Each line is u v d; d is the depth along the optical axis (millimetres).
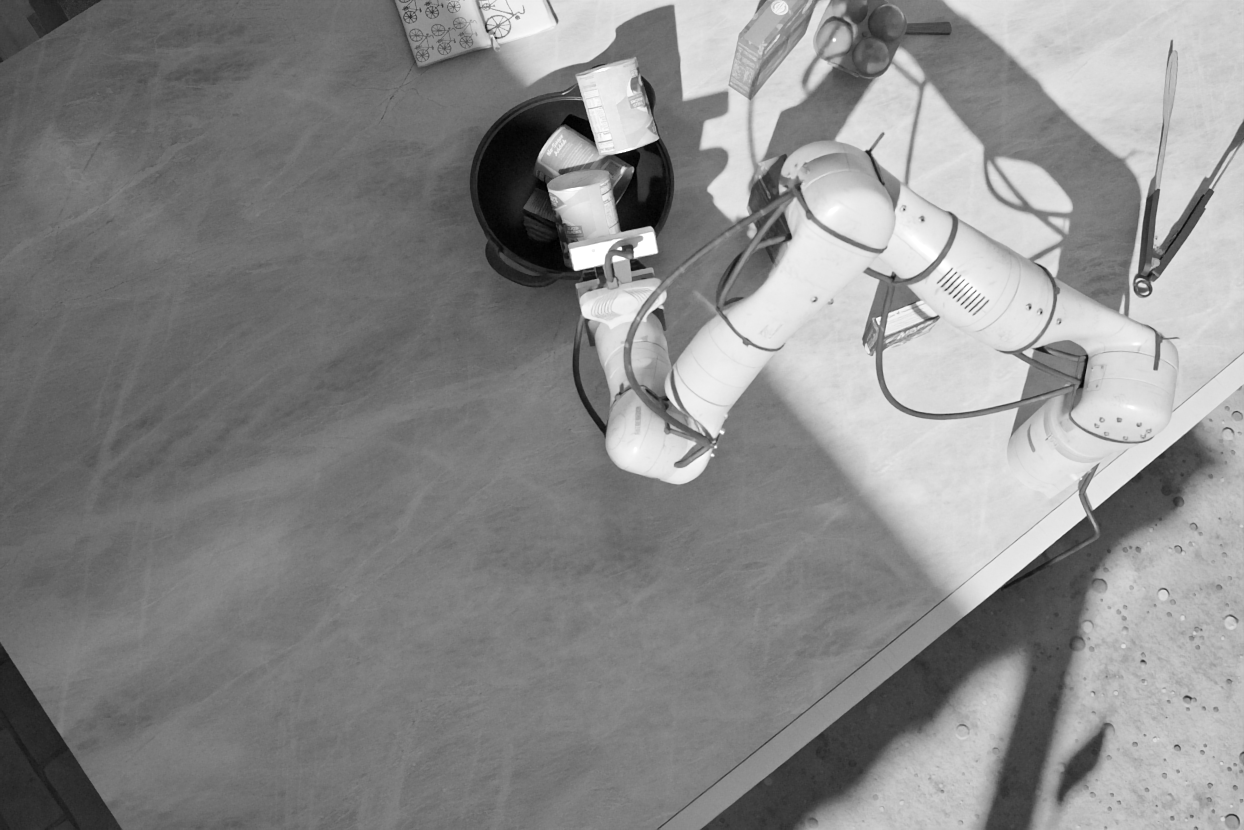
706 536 1688
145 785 1583
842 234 1215
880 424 1734
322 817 1581
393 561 1666
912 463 1722
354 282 1762
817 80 1865
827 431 1729
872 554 1688
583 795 1598
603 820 1591
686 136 1835
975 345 1768
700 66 1865
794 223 1234
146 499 1676
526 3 1871
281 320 1745
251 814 1579
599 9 1884
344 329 1745
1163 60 1894
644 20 1881
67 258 1759
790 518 1697
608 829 1589
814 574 1679
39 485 1676
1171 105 1837
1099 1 1917
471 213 1794
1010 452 1715
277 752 1599
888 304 1377
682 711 1629
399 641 1640
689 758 1614
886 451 1725
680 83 1856
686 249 1790
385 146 1816
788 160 1268
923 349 1764
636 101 1683
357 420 1713
